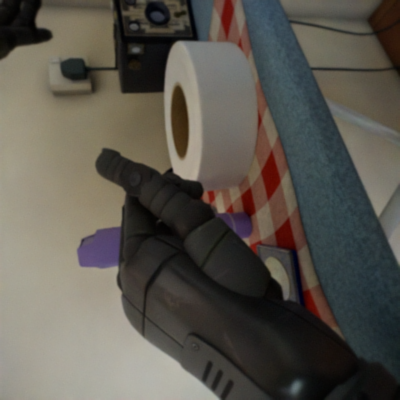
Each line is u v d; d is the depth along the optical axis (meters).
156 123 0.669
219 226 0.120
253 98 0.231
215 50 0.238
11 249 0.507
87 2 0.752
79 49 0.705
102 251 0.235
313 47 0.894
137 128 0.653
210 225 0.119
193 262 0.115
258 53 0.224
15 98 0.619
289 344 0.094
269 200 0.237
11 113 0.604
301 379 0.090
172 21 0.350
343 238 0.164
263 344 0.096
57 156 0.590
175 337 0.116
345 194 0.167
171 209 0.126
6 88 0.624
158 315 0.116
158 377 0.480
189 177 0.277
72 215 0.551
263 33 0.216
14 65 0.650
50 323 0.477
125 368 0.475
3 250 0.504
